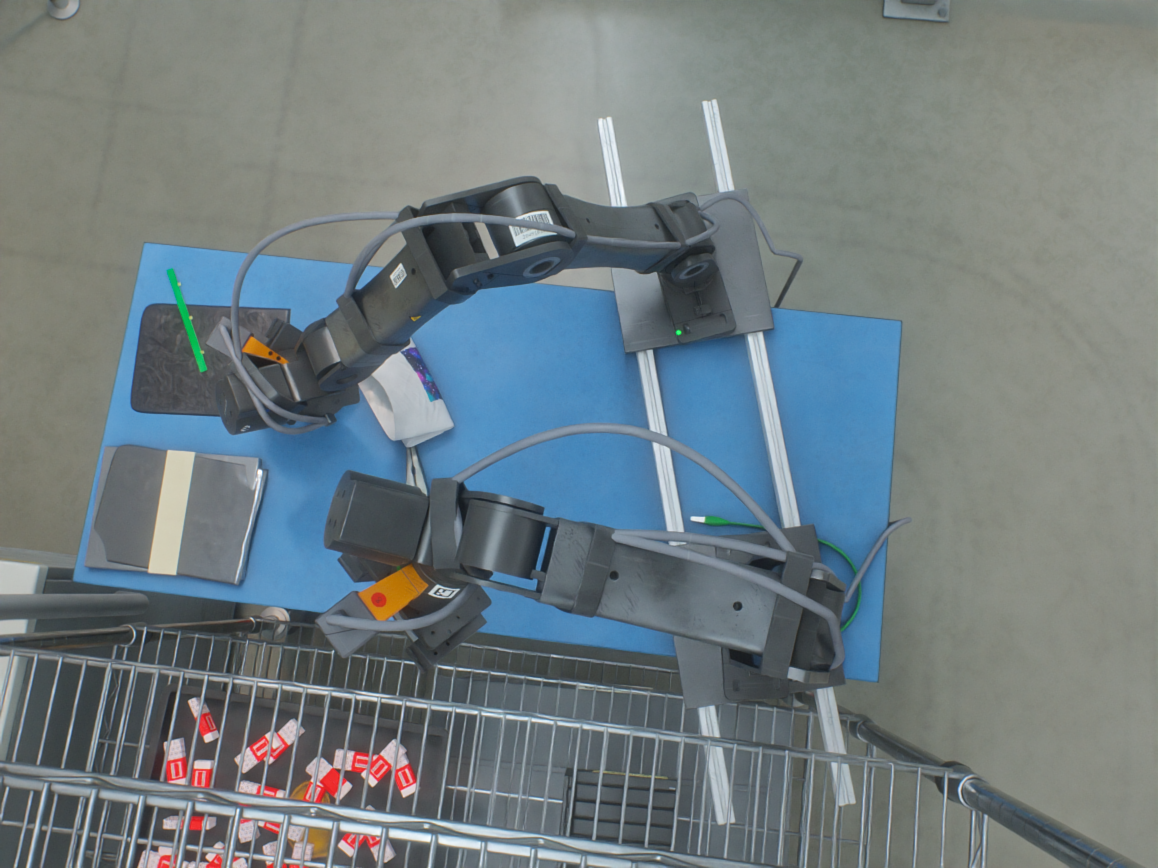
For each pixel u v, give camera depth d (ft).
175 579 3.872
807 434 3.876
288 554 3.872
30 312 7.101
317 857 4.148
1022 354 6.756
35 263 7.169
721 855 4.788
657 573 2.155
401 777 4.159
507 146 7.190
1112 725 6.295
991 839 6.200
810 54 7.226
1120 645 6.382
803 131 7.119
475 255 2.719
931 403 6.719
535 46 7.327
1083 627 6.412
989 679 6.376
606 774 4.132
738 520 3.825
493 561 2.071
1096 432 6.639
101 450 3.980
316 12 7.450
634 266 3.328
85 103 7.387
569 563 2.108
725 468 3.865
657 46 7.287
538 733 4.927
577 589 2.107
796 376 3.921
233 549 3.843
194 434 3.976
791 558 2.138
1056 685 6.353
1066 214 6.925
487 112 7.245
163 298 4.088
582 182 7.115
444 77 7.310
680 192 7.071
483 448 3.918
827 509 3.820
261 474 3.904
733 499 3.841
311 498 3.909
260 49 7.412
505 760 4.909
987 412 6.693
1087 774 6.248
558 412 3.933
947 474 6.627
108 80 7.415
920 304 6.849
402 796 4.179
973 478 6.615
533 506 2.129
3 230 7.226
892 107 7.125
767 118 7.148
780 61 7.226
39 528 6.809
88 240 7.185
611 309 4.002
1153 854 6.149
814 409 3.893
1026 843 6.188
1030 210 6.941
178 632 4.359
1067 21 7.191
